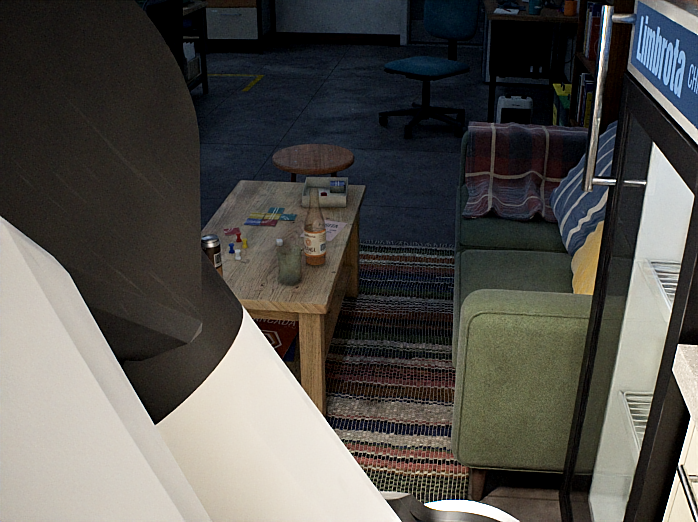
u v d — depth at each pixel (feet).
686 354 3.044
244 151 14.978
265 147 15.205
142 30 0.771
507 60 16.391
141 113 0.726
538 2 15.508
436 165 14.232
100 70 0.692
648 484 3.531
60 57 0.650
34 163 0.586
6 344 0.324
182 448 0.761
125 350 0.702
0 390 0.306
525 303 5.472
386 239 11.227
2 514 0.271
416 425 7.303
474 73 21.566
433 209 12.279
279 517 0.823
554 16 15.494
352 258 9.371
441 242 11.139
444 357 8.378
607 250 4.787
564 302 5.472
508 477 6.653
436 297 9.601
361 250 10.839
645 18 4.005
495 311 5.446
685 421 3.353
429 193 12.921
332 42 25.709
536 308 5.437
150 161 0.714
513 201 8.641
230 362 0.802
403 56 23.723
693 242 3.048
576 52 11.718
